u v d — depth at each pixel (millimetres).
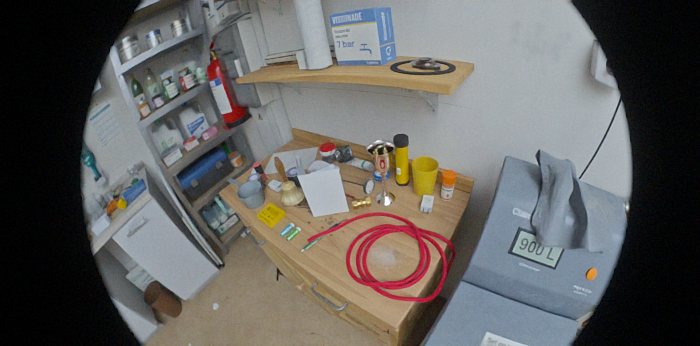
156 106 959
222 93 1009
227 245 1578
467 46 411
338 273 497
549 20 256
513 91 403
